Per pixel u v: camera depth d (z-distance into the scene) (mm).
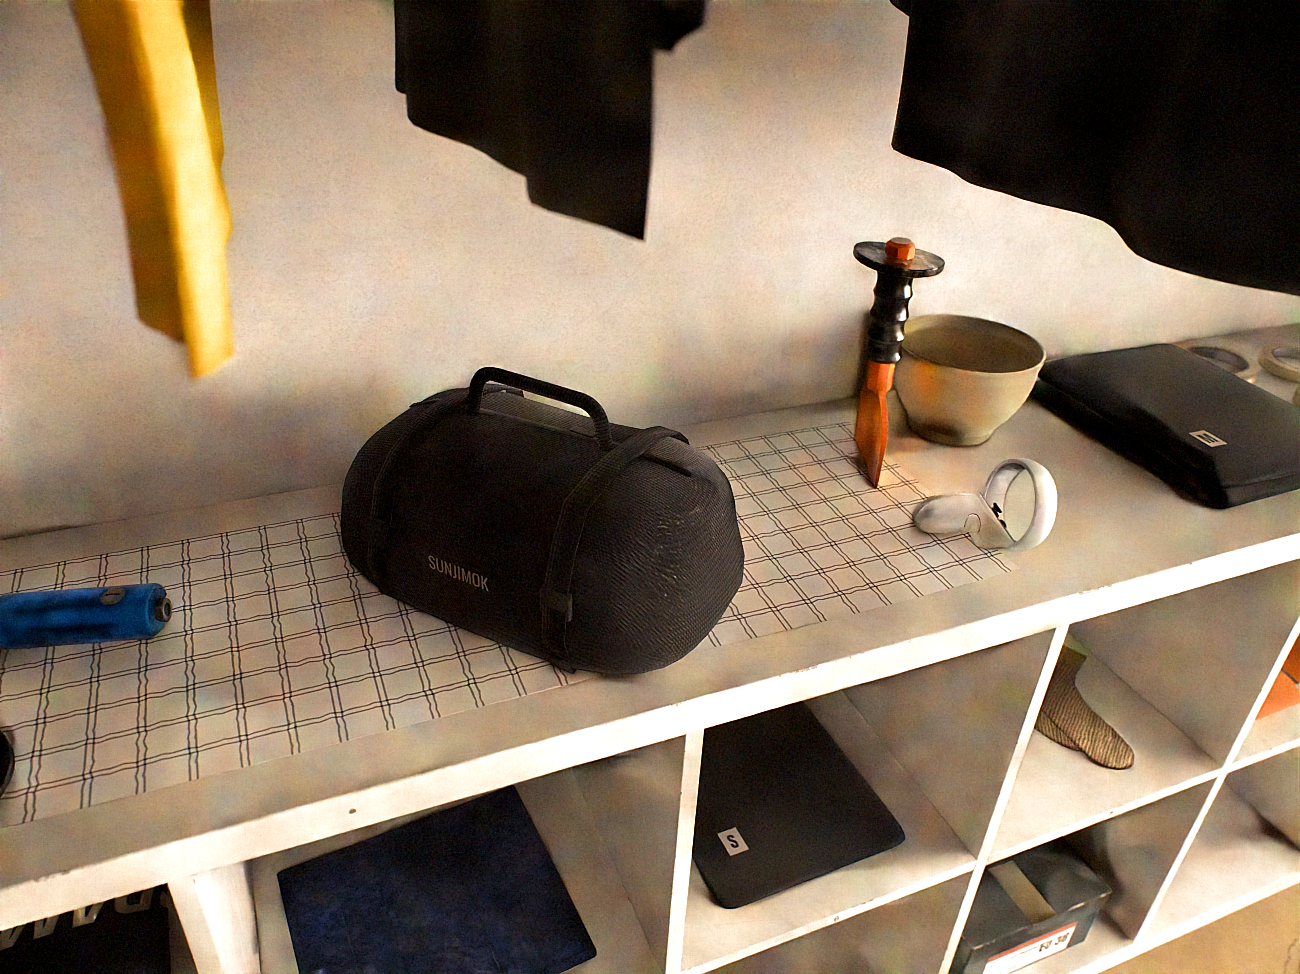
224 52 763
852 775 1146
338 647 782
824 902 1027
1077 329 1293
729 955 975
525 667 772
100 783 660
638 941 981
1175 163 627
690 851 857
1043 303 1244
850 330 1145
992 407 1041
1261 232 598
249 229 835
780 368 1133
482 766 698
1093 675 1338
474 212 903
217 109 611
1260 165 586
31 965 907
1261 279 608
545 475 745
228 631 792
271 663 763
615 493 721
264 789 663
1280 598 1098
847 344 1154
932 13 802
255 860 1040
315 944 959
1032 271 1209
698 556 757
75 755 679
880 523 963
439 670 765
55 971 903
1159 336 1364
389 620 812
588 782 1098
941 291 1168
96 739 692
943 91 825
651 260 998
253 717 716
